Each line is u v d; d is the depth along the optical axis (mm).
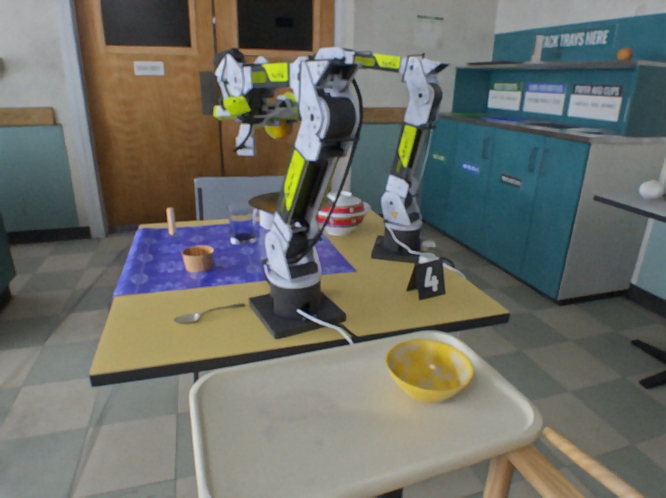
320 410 580
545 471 508
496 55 3469
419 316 828
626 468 1392
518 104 3279
